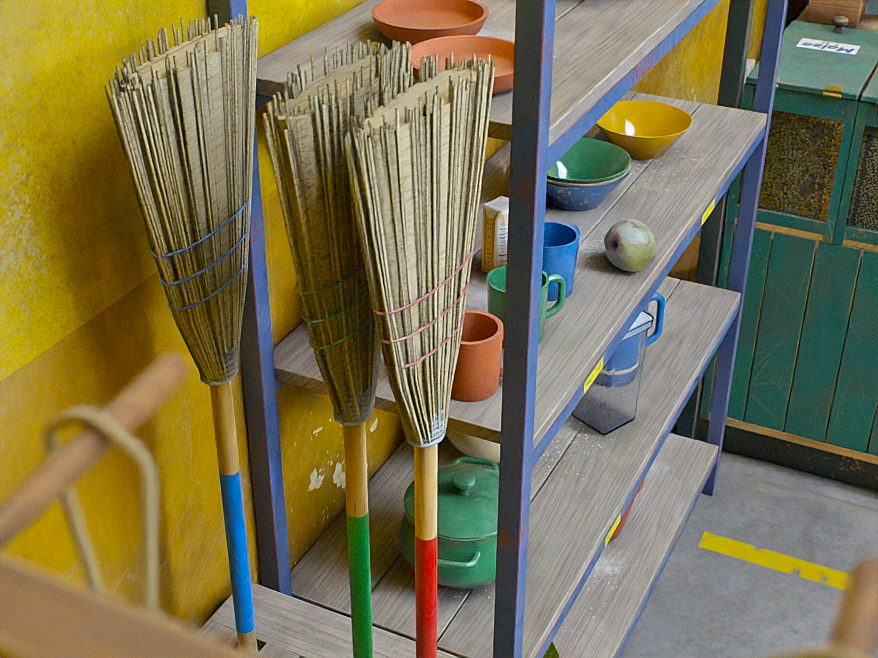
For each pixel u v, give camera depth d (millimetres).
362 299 1191
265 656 1531
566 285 1714
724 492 2799
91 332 1277
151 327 1369
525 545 1513
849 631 247
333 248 1116
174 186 1149
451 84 1056
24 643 225
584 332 1650
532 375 1381
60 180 1182
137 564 1453
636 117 2209
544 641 1716
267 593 1625
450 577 1714
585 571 1843
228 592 1666
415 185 1050
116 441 302
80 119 1187
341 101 1059
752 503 2766
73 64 1161
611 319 1679
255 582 1730
